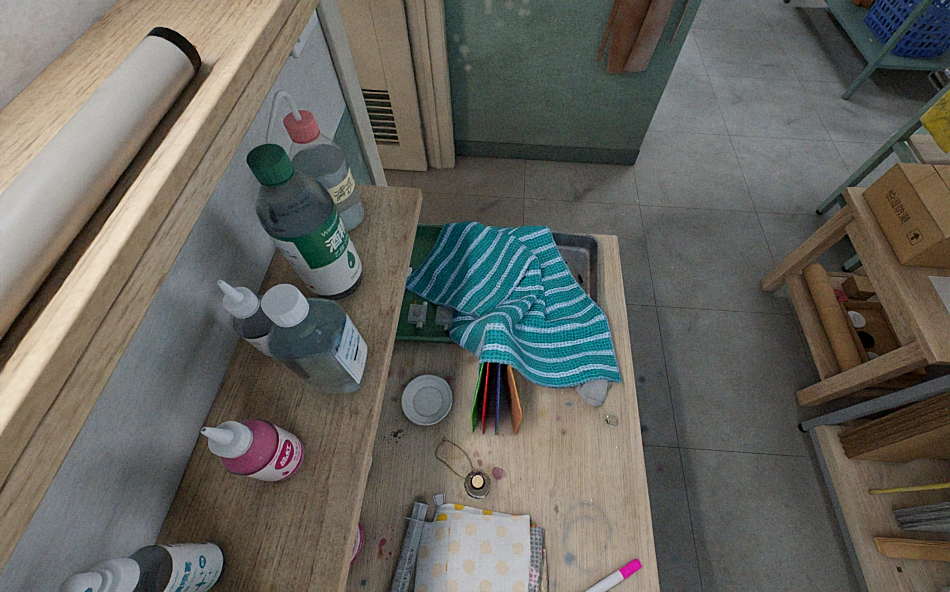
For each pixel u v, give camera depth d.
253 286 0.471
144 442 0.335
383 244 0.518
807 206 2.085
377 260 0.505
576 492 0.630
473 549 0.562
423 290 0.802
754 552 1.317
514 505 0.620
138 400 0.327
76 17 0.262
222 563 0.335
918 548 1.216
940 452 1.242
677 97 2.532
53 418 0.144
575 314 0.764
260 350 0.412
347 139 0.718
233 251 0.432
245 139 0.439
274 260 0.503
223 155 0.222
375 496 0.623
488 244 0.834
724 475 1.433
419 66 1.709
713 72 2.674
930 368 1.647
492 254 0.822
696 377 1.614
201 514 0.363
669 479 1.424
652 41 1.565
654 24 1.502
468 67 1.809
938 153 1.604
